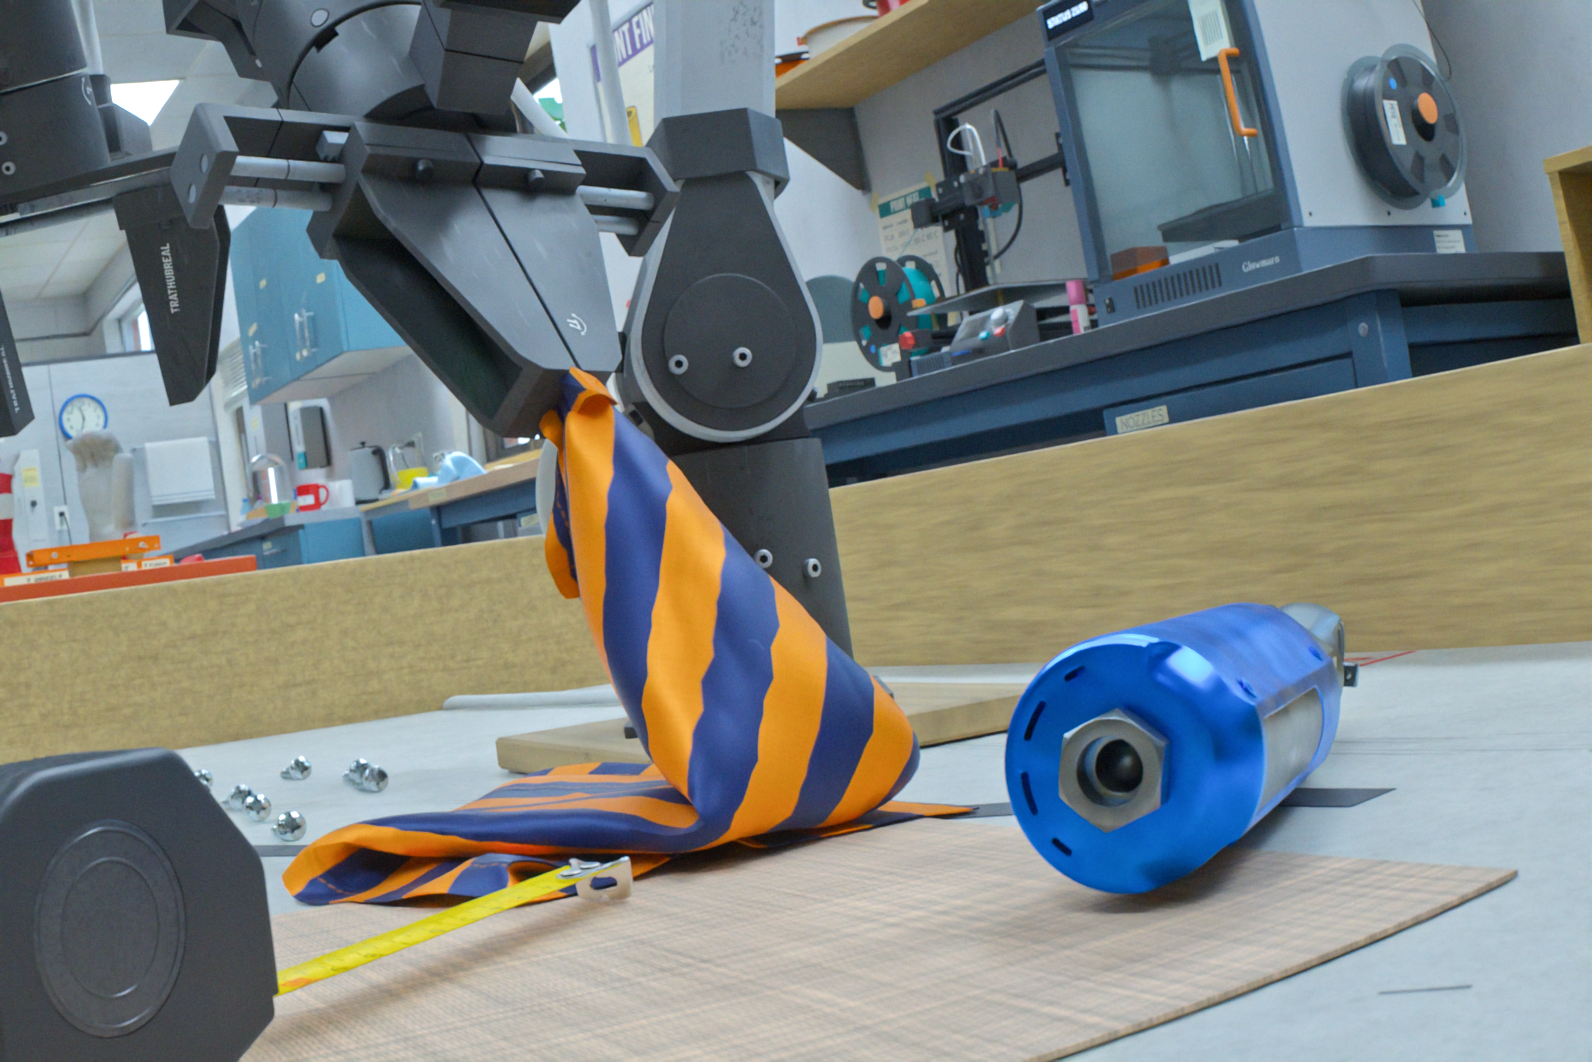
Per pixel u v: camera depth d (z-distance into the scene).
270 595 1.060
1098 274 2.230
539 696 0.978
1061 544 0.755
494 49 0.477
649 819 0.392
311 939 0.375
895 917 0.305
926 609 0.864
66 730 1.031
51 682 1.031
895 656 0.895
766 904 0.338
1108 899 0.285
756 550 0.582
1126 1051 0.207
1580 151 1.586
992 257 2.849
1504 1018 0.174
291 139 0.482
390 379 6.737
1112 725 0.266
